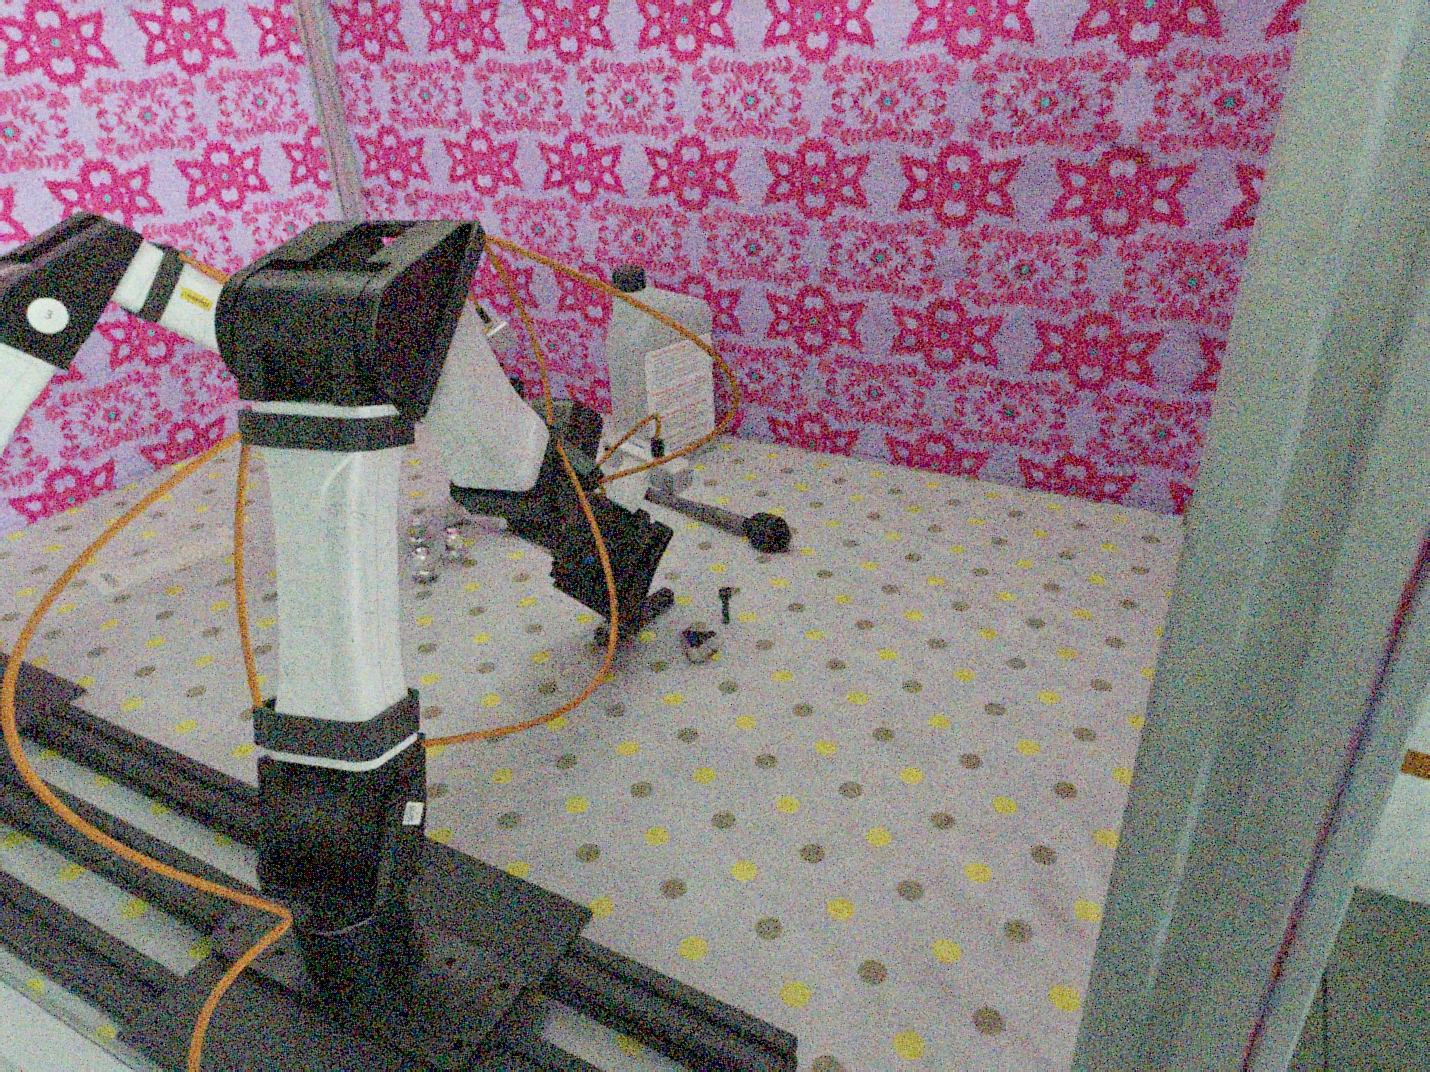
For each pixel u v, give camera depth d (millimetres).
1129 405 1123
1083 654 922
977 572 1056
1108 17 972
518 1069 555
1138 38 968
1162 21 953
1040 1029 597
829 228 1201
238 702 909
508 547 1145
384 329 489
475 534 1176
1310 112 124
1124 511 1163
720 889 698
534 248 1428
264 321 495
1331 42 120
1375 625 147
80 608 1064
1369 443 137
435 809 778
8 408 803
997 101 1051
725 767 806
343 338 486
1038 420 1181
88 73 1199
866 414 1288
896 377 1244
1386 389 133
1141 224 1037
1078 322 1110
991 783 779
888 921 669
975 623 973
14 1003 647
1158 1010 208
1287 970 180
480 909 645
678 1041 575
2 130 1134
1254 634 163
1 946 677
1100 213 1051
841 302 1236
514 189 1399
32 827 763
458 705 891
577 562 852
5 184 1146
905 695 879
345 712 529
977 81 1052
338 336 487
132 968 625
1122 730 828
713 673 918
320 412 500
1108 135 1016
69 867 742
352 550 517
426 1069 551
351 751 529
